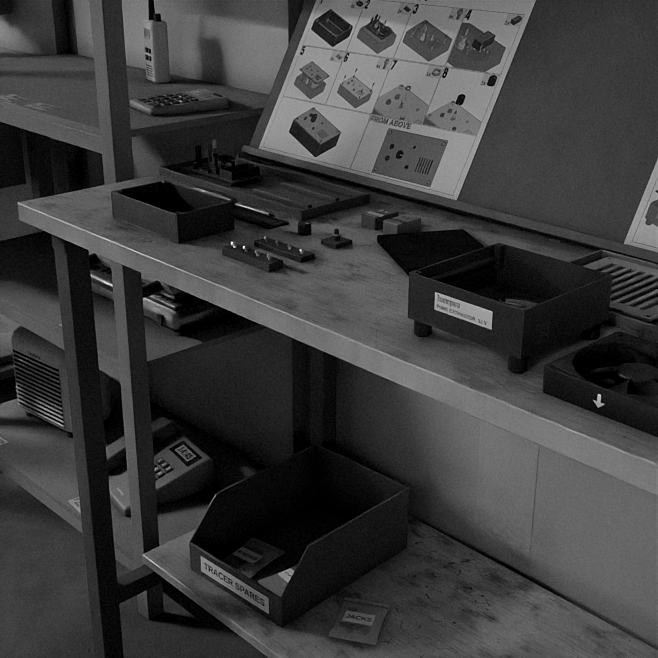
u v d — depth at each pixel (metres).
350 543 1.715
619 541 1.644
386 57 1.594
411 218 1.382
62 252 1.518
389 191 1.512
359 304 1.144
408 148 1.523
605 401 0.897
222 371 2.330
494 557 1.855
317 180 1.577
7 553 2.206
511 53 1.446
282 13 1.889
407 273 1.227
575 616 1.671
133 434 1.859
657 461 0.832
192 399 2.451
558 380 0.928
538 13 1.434
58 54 2.421
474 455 1.826
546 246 1.331
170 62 2.172
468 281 1.110
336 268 1.252
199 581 1.752
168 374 2.500
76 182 2.548
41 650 1.927
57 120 1.771
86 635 1.965
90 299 1.559
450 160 1.469
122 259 1.338
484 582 1.751
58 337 1.980
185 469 2.168
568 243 1.343
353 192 1.527
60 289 1.552
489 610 1.684
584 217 1.314
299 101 1.692
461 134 1.468
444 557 1.816
